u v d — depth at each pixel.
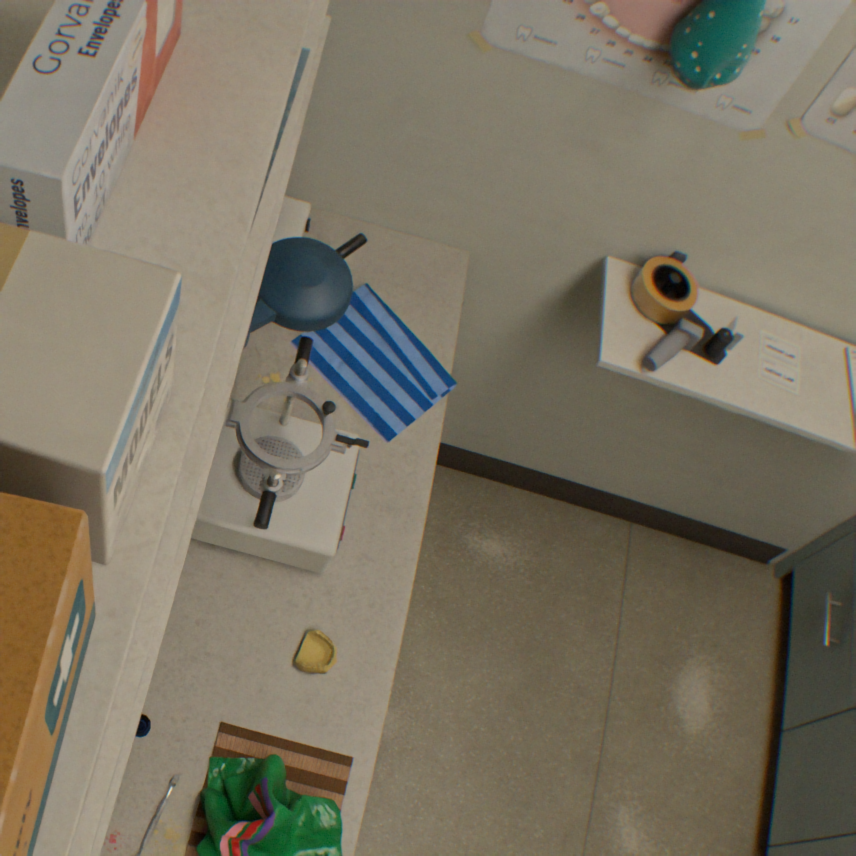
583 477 2.475
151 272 0.494
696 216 1.544
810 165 1.344
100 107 0.563
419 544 1.649
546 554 2.555
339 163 1.728
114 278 0.492
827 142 1.290
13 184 0.554
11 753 0.395
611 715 2.420
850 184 1.342
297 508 1.555
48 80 0.560
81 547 0.432
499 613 2.505
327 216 1.854
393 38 1.427
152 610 0.865
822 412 1.606
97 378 0.475
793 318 1.673
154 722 1.557
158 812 1.507
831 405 1.611
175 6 0.665
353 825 1.507
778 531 2.388
